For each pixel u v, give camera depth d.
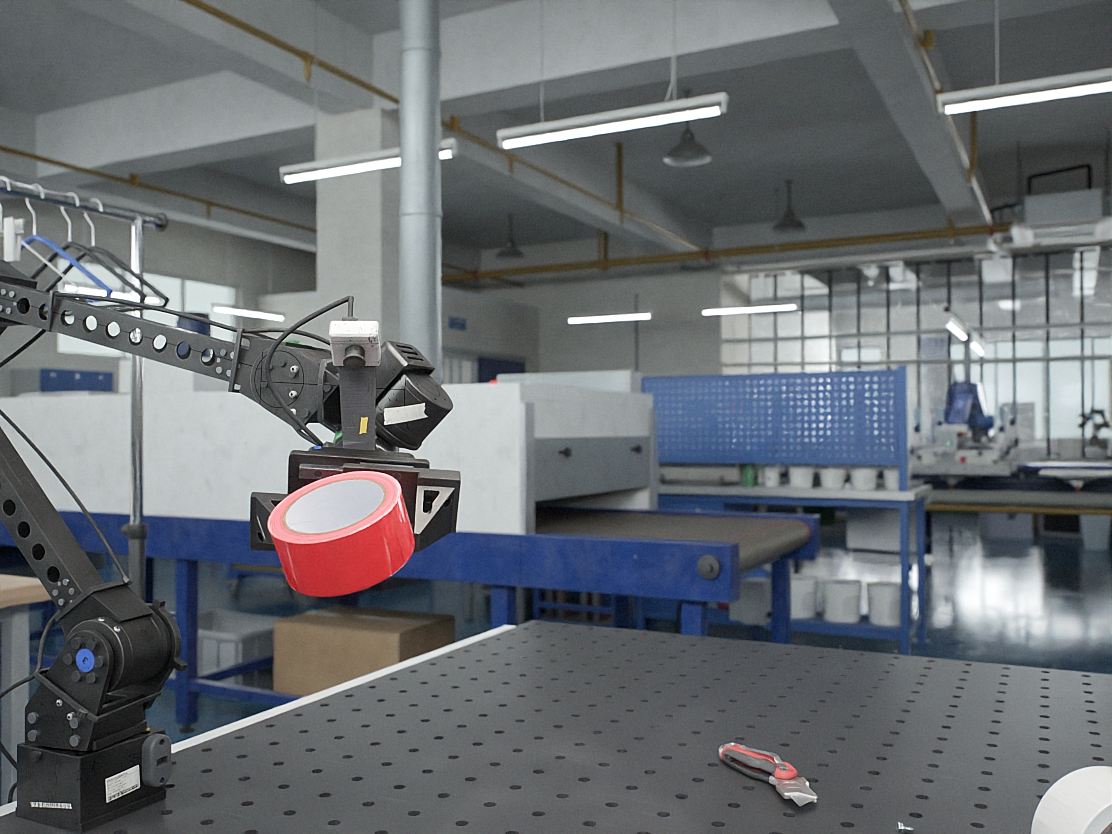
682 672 1.444
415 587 7.300
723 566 2.742
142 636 0.907
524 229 14.392
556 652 1.578
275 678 3.927
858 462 4.924
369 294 7.210
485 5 6.830
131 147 8.552
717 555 2.750
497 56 6.835
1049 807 0.719
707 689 1.349
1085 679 1.396
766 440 5.141
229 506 3.615
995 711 1.245
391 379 0.801
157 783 0.931
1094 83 8.406
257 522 0.729
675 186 11.895
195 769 1.035
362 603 6.625
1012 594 6.902
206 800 0.947
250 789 0.976
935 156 8.541
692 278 14.330
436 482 0.736
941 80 7.718
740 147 10.268
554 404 3.255
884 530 5.525
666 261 12.918
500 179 9.271
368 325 0.744
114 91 8.524
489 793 0.963
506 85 6.799
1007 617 6.054
